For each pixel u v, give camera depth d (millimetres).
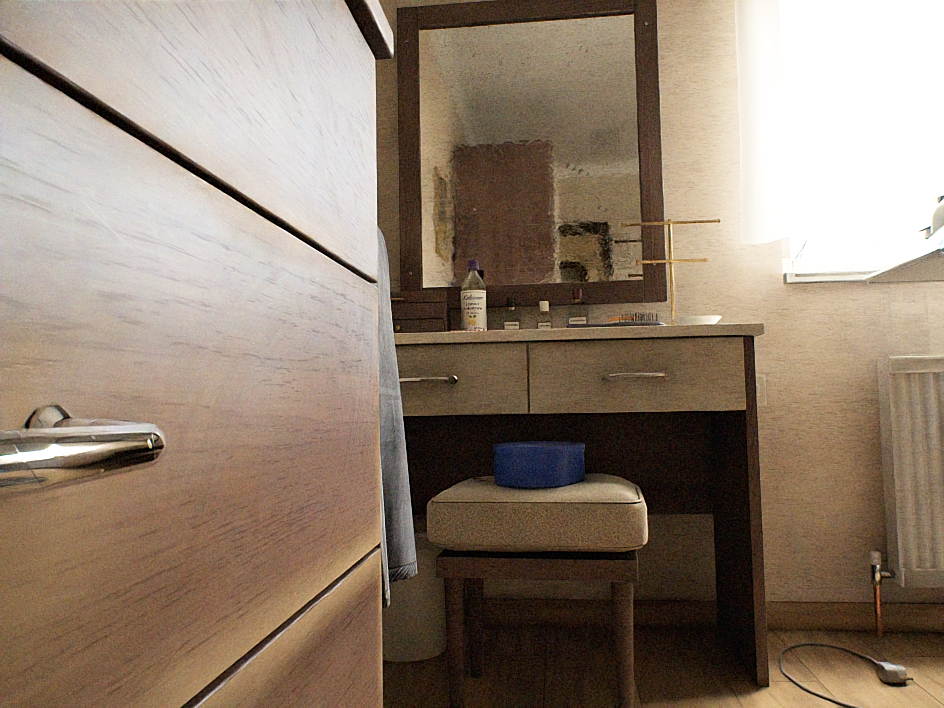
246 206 342
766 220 1921
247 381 324
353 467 489
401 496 1016
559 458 1476
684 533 2003
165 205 259
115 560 224
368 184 550
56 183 202
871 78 1916
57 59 204
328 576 430
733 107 2058
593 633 1951
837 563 1955
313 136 424
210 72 296
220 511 295
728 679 1618
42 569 192
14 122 187
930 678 1601
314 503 409
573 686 1595
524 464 1477
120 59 234
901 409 1866
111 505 223
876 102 1909
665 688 1575
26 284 189
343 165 484
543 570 1410
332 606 436
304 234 405
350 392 487
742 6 2072
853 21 1953
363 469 514
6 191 183
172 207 264
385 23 566
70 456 133
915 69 1926
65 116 206
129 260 236
